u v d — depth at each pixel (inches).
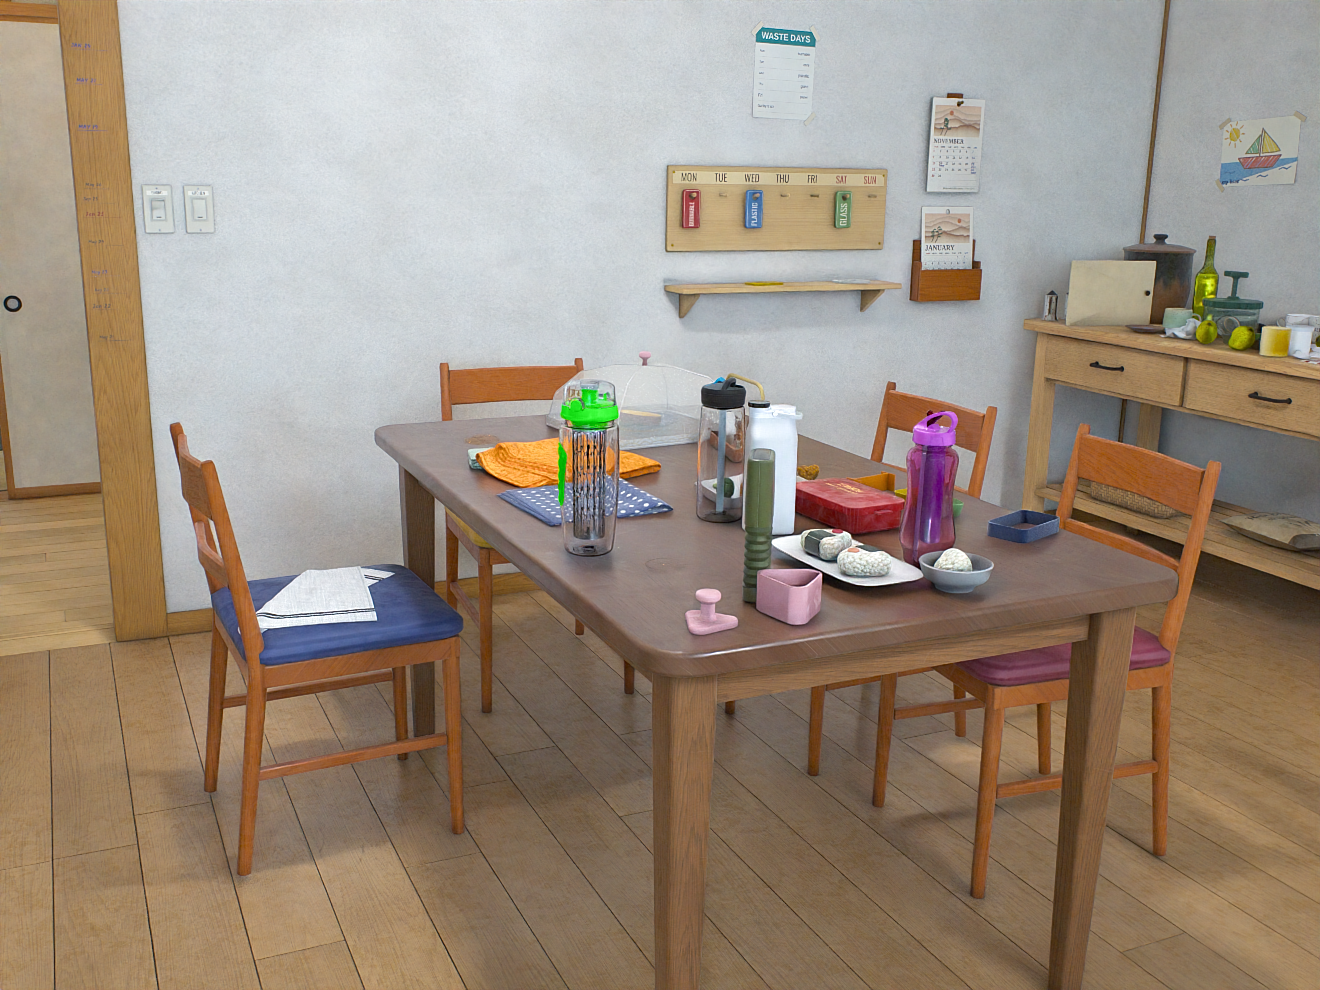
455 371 135.22
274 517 148.28
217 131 136.31
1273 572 148.17
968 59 173.01
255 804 95.29
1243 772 117.09
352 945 88.75
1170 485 98.23
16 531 186.24
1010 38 175.03
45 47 191.16
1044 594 71.65
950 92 173.03
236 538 147.02
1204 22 179.30
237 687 132.12
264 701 93.76
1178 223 186.52
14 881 95.89
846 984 85.43
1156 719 97.96
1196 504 94.77
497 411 156.63
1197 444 186.94
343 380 147.95
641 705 129.43
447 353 152.35
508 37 146.77
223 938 89.29
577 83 151.36
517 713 127.01
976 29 172.45
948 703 109.30
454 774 102.36
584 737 121.90
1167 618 96.08
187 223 136.90
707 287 159.17
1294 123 167.82
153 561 143.31
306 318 144.61
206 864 98.68
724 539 81.29
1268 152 171.72
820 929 91.60
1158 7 184.26
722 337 167.18
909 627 67.18
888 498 83.88
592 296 158.33
